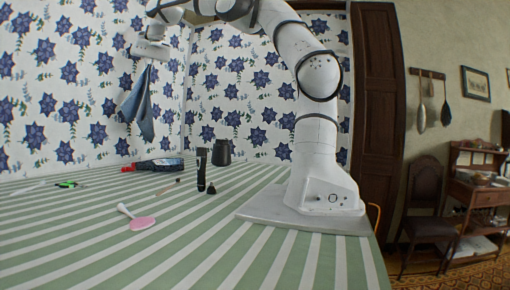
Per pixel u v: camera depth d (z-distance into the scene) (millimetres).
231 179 807
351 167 1640
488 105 1139
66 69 543
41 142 472
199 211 473
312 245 343
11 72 284
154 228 355
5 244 102
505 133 999
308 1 1689
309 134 483
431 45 1343
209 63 1286
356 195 460
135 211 413
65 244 207
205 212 472
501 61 967
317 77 404
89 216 329
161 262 254
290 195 513
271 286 232
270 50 1151
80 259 192
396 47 1379
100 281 169
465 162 1264
